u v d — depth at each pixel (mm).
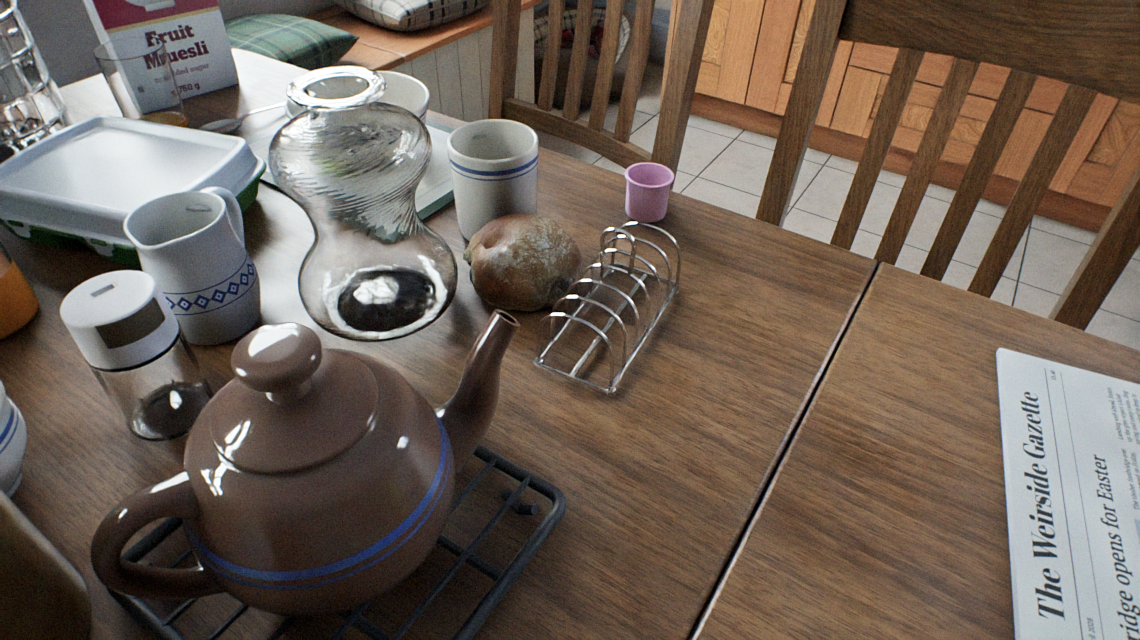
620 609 395
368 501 311
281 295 598
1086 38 691
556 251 575
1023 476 464
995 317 598
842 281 631
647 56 2794
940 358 558
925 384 535
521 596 400
